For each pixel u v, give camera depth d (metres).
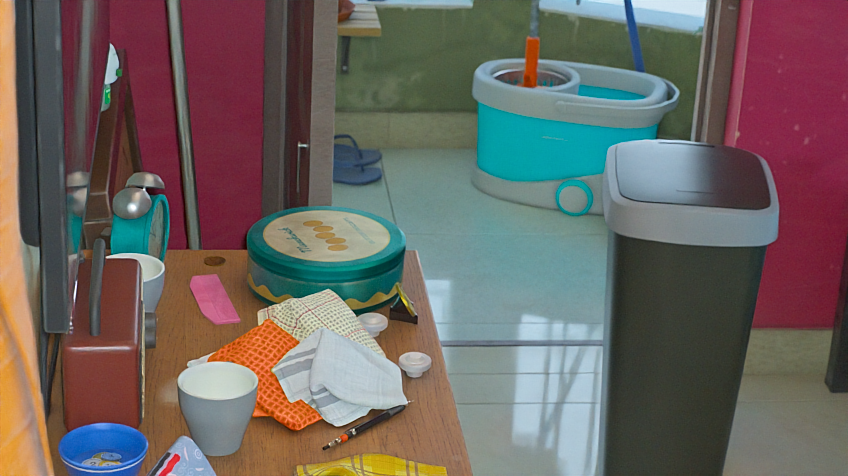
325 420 1.995
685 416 3.307
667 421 3.314
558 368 3.871
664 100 4.588
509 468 3.494
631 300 3.221
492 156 4.678
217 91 3.531
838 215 3.774
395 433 1.983
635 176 3.235
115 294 1.999
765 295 3.829
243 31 3.489
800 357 3.885
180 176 3.591
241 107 3.549
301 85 3.130
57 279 1.510
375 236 2.289
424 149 4.979
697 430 3.321
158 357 2.113
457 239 4.449
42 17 1.422
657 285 3.195
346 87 4.904
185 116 2.865
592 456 3.550
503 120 4.617
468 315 4.078
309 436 1.969
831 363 3.827
